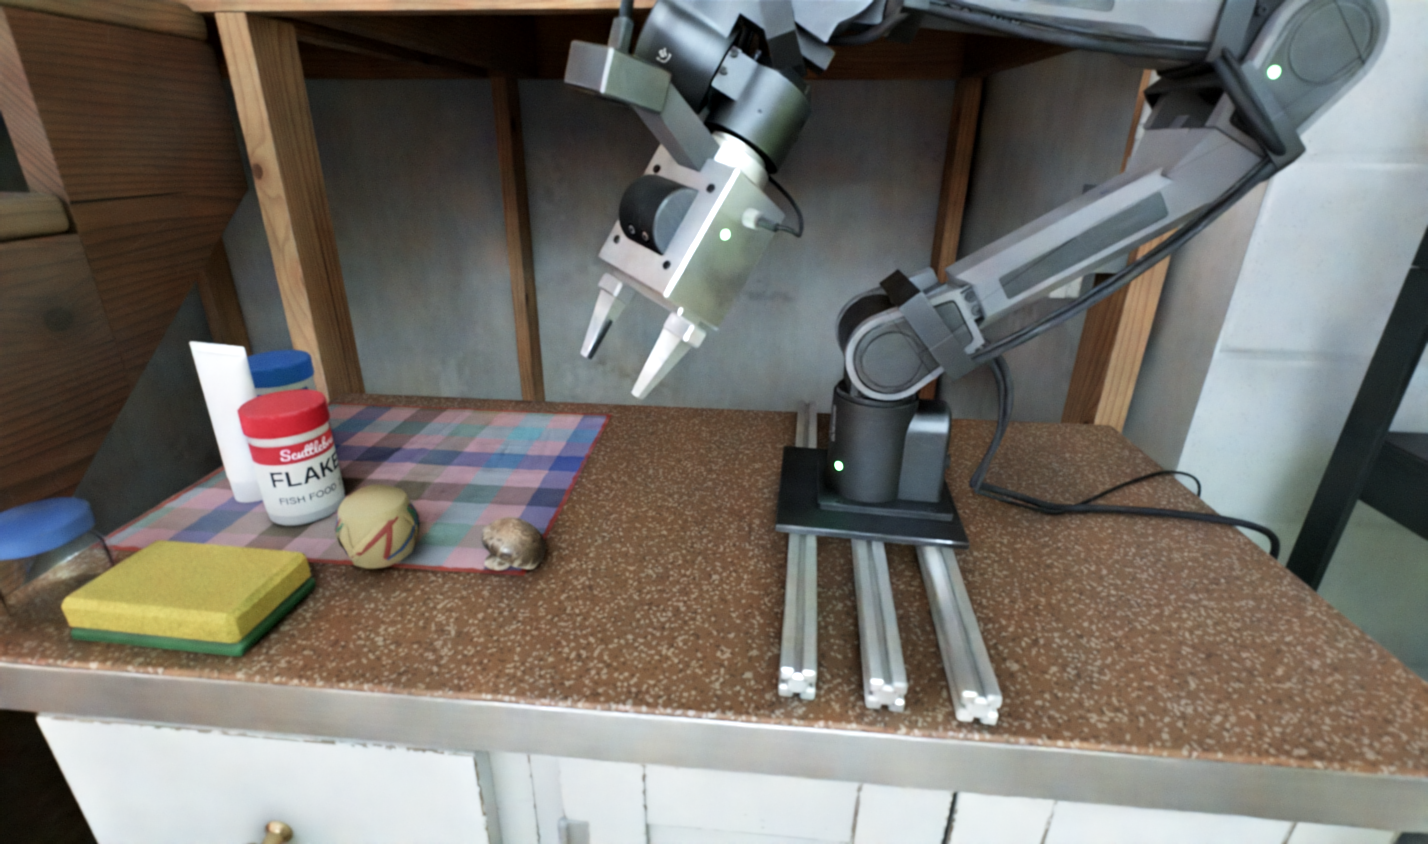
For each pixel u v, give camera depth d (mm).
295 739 424
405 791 432
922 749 348
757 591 453
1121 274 401
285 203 851
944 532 475
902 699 355
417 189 1770
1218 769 335
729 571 473
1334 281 684
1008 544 508
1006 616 431
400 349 1952
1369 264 674
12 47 593
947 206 1574
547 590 452
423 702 369
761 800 405
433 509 547
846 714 356
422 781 427
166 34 748
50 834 1042
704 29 400
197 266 795
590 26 1543
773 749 358
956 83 1542
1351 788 332
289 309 906
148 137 724
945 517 489
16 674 391
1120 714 358
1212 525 536
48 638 405
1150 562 488
